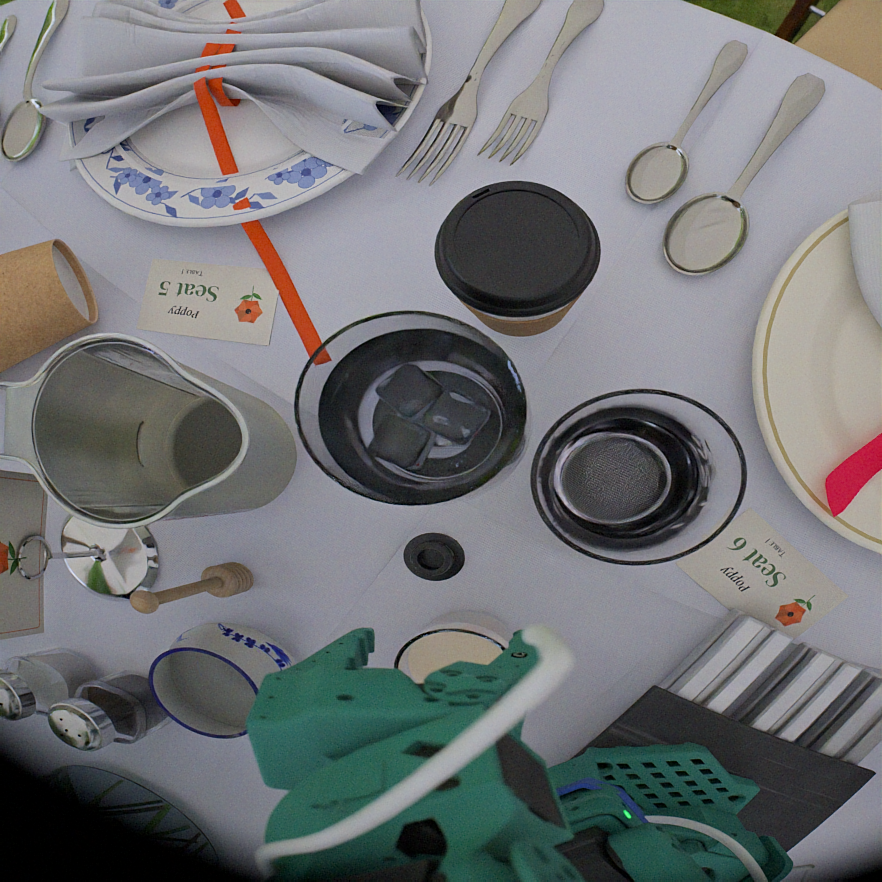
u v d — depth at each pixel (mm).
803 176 432
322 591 319
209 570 298
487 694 148
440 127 444
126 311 386
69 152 409
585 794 181
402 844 91
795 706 269
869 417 359
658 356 382
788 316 372
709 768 233
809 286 381
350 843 86
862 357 374
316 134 421
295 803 100
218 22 423
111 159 412
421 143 436
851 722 257
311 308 391
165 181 407
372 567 327
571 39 463
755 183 430
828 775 237
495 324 331
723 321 391
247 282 396
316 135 421
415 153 430
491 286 288
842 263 388
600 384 375
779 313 372
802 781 236
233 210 394
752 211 421
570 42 462
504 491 349
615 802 171
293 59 410
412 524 339
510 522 341
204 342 380
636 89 459
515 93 456
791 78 466
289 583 320
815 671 274
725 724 257
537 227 301
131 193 399
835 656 283
